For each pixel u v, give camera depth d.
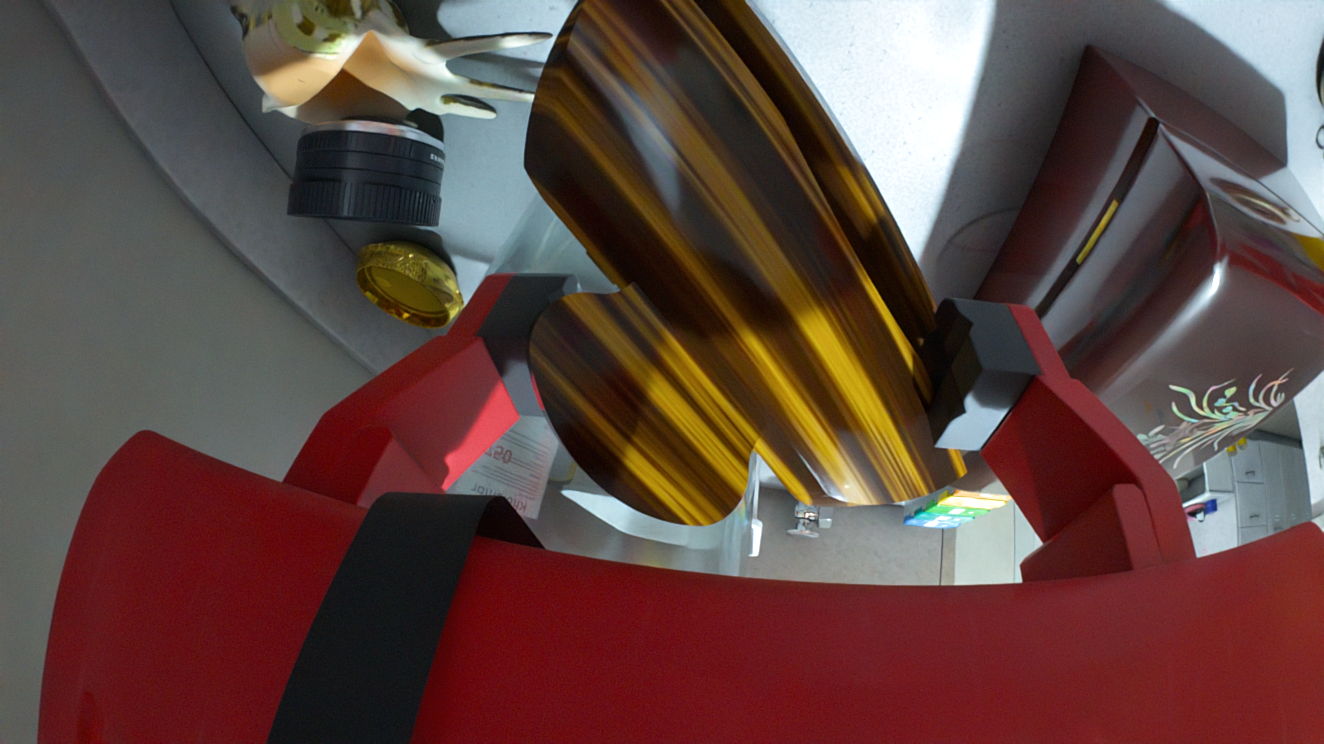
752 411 0.065
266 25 0.072
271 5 0.069
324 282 0.225
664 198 0.050
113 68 0.060
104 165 0.081
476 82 0.115
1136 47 0.058
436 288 0.207
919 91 0.105
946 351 0.061
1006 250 0.139
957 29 0.084
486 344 0.061
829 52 0.104
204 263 0.154
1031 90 0.090
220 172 0.143
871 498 0.072
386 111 0.132
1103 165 0.075
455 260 0.235
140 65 0.075
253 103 0.139
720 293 0.056
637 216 0.051
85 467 0.093
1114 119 0.066
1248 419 0.069
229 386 0.179
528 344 0.053
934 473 0.071
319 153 0.114
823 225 0.053
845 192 0.061
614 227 0.052
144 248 0.118
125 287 0.111
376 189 0.125
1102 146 0.074
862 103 0.115
